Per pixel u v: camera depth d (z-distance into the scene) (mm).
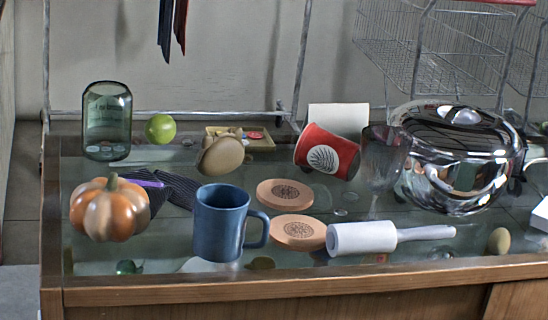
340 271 1182
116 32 3692
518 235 3283
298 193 1354
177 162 1531
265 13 3838
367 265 1205
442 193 1305
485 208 1348
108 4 3619
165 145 1522
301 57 3602
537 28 4267
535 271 1271
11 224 2900
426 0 4019
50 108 3650
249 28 3854
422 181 1311
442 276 1219
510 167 1328
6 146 3160
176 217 3110
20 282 2577
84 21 3627
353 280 1176
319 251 1479
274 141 1591
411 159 1315
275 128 4030
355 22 3857
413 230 1230
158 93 3892
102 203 1121
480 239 3217
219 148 1365
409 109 1371
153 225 3029
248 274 1147
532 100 4486
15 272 2625
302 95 4098
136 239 2922
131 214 1131
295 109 3718
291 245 1198
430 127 1305
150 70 3826
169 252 2870
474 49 4052
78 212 1129
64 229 2920
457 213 1334
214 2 3747
